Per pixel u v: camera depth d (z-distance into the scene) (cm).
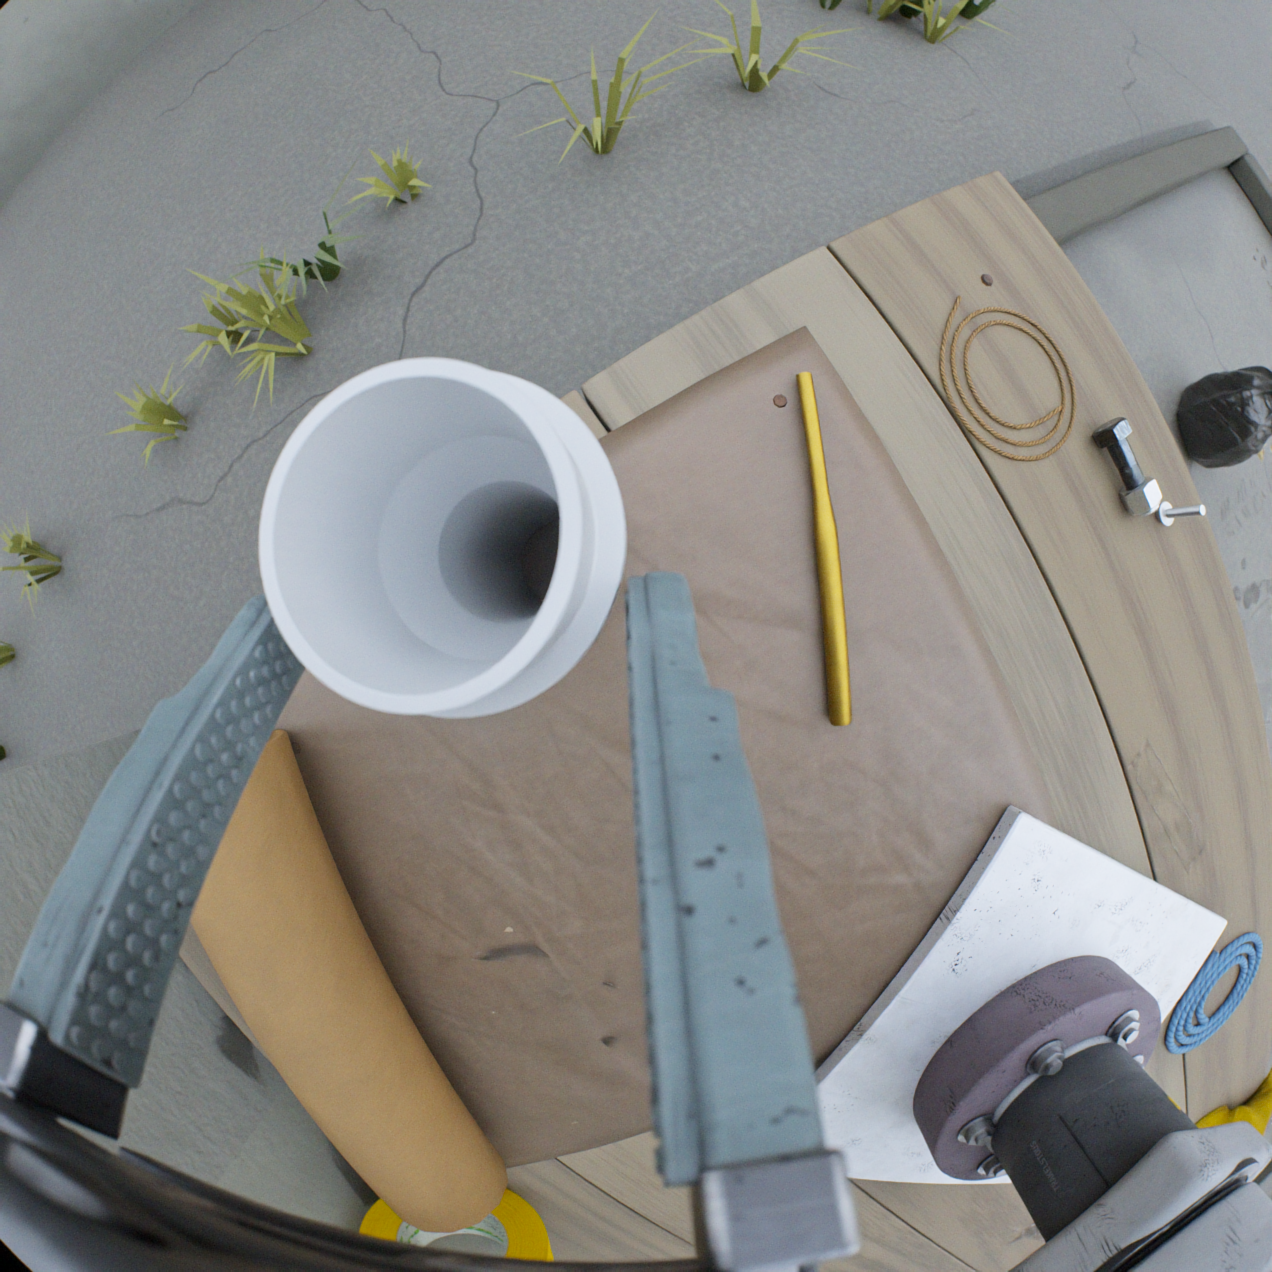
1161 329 101.0
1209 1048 29.6
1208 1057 29.7
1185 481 26.1
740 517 26.4
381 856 27.8
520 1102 29.0
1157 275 99.8
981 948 26.4
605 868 27.7
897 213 25.3
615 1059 28.7
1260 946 27.9
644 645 9.4
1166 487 26.2
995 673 26.9
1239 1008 29.3
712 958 5.2
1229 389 82.6
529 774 27.4
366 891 28.0
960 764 27.3
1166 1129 13.6
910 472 26.4
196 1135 20.2
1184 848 27.8
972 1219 30.8
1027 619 26.8
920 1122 25.6
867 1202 30.1
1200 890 28.1
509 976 28.2
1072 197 88.6
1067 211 89.0
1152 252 99.2
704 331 26.0
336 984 21.7
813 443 25.3
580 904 27.9
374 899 28.0
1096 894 26.2
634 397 26.2
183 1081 22.6
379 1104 21.0
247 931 19.6
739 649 26.9
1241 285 98.6
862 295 25.7
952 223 25.3
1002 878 26.1
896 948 28.0
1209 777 27.5
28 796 24.3
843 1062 27.0
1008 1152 19.9
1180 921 26.4
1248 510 103.9
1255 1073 30.4
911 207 25.3
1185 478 26.1
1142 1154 13.1
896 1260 31.2
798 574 26.6
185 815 7.0
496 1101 29.1
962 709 27.0
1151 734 27.2
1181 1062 29.6
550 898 27.8
